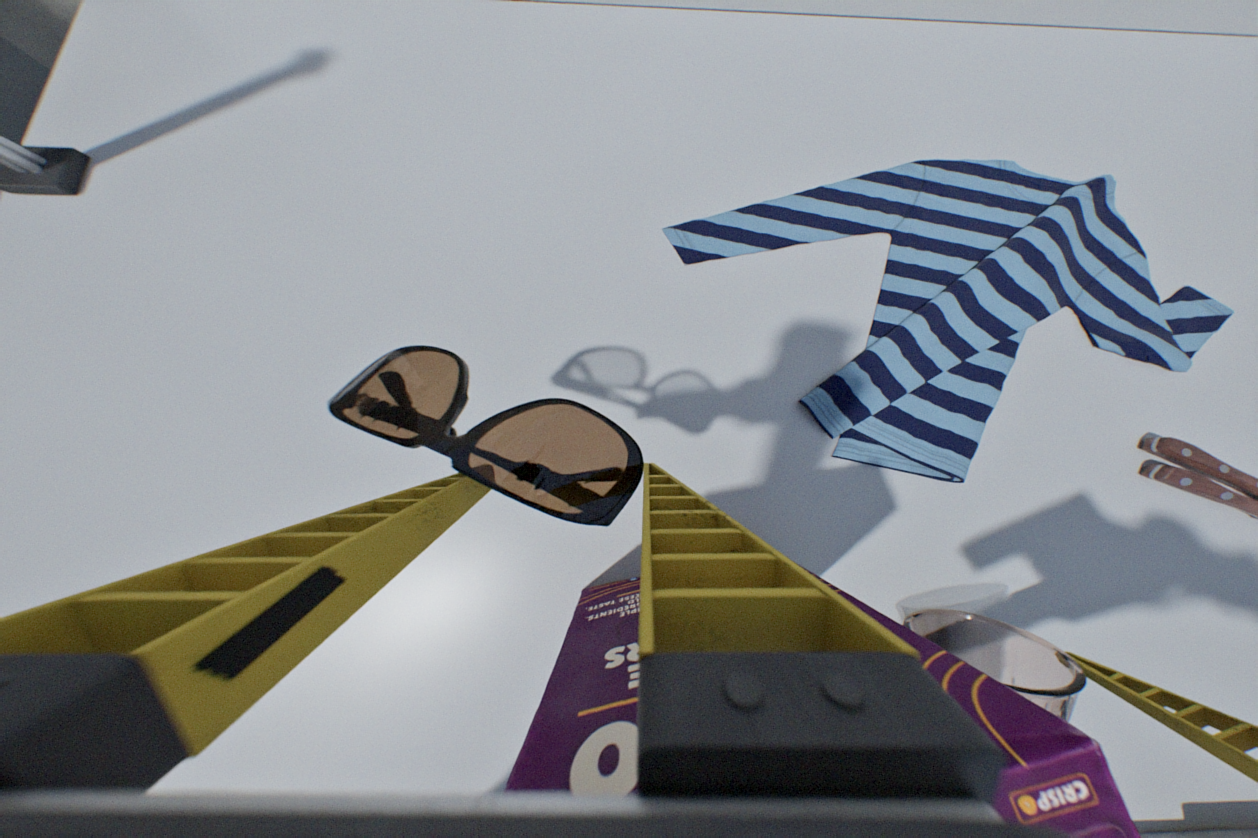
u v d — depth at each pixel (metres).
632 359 0.327
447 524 0.124
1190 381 0.342
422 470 0.301
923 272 0.353
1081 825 0.086
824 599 0.060
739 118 0.385
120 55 0.373
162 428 0.300
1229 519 0.317
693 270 0.347
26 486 0.287
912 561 0.300
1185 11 0.414
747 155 0.376
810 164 0.377
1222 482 0.319
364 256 0.338
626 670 0.155
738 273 0.348
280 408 0.307
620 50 0.398
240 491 0.292
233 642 0.059
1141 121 0.404
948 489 0.313
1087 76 0.415
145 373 0.309
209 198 0.344
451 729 0.265
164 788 0.252
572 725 0.129
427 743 0.263
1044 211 0.363
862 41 0.413
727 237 0.353
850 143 0.384
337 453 0.301
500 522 0.295
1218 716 0.189
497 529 0.294
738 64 0.400
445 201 0.352
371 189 0.352
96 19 0.381
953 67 0.410
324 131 0.363
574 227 0.352
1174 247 0.372
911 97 0.399
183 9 0.388
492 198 0.355
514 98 0.380
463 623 0.279
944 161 0.380
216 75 0.372
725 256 0.349
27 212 0.334
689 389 0.323
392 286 0.333
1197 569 0.307
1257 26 0.428
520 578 0.287
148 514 0.287
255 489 0.293
